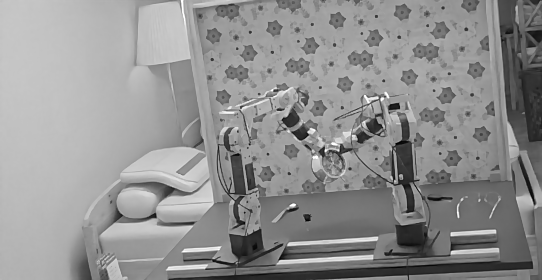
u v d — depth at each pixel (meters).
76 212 3.970
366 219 2.920
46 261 3.649
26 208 3.525
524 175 3.972
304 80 3.253
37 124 3.681
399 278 2.445
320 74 3.233
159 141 5.143
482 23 3.060
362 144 2.770
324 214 3.048
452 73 3.126
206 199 3.776
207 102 3.322
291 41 3.226
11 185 3.425
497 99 3.075
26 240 3.502
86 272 4.016
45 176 3.709
